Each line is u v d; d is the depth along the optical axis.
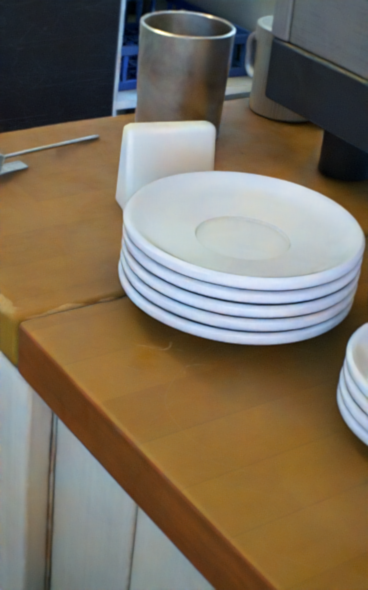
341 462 0.590
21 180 0.868
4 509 0.778
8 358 0.710
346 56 0.840
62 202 0.840
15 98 2.063
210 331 0.653
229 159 0.947
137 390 0.631
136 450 0.588
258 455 0.589
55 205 0.834
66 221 0.812
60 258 0.761
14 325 0.692
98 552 0.704
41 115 2.114
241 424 0.612
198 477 0.568
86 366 0.648
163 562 0.631
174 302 0.657
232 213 0.733
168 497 0.568
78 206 0.836
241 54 2.472
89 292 0.724
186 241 0.688
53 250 0.770
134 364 0.655
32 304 0.704
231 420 0.614
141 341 0.678
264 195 0.754
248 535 0.531
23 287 0.721
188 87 0.934
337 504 0.558
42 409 0.708
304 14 0.870
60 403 0.656
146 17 0.956
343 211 0.728
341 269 0.655
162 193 0.734
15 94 2.059
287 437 0.605
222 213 0.732
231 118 1.037
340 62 0.847
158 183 0.738
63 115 2.143
